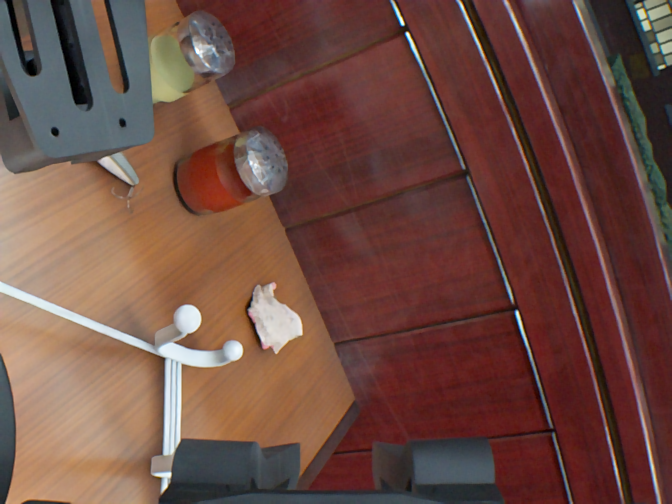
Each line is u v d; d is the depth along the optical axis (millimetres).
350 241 737
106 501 546
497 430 696
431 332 711
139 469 575
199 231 692
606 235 589
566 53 561
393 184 684
